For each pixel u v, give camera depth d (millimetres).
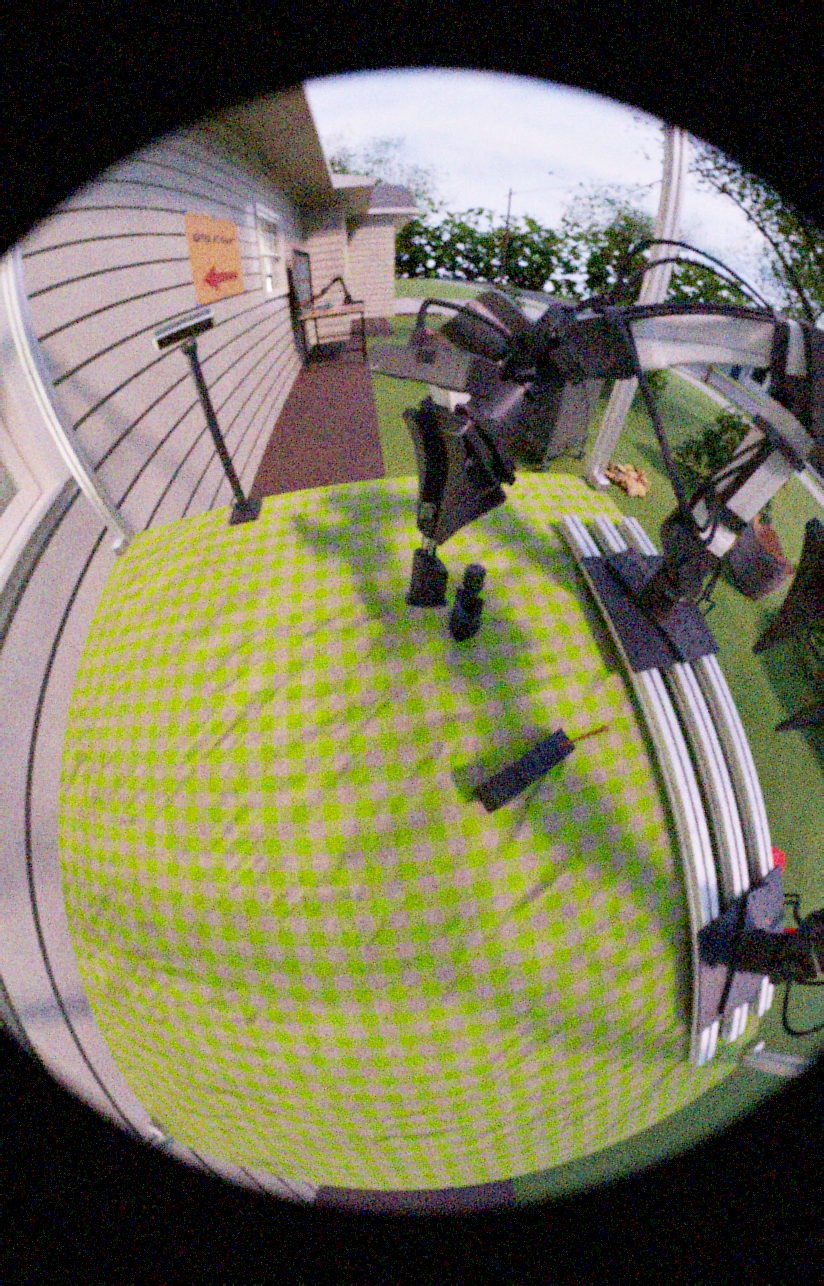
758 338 106
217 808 331
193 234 495
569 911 285
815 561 113
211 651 433
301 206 1784
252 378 1737
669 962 228
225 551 528
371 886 303
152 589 489
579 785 358
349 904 291
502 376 245
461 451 236
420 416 251
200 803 331
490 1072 171
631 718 398
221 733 377
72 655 527
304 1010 216
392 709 403
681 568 336
